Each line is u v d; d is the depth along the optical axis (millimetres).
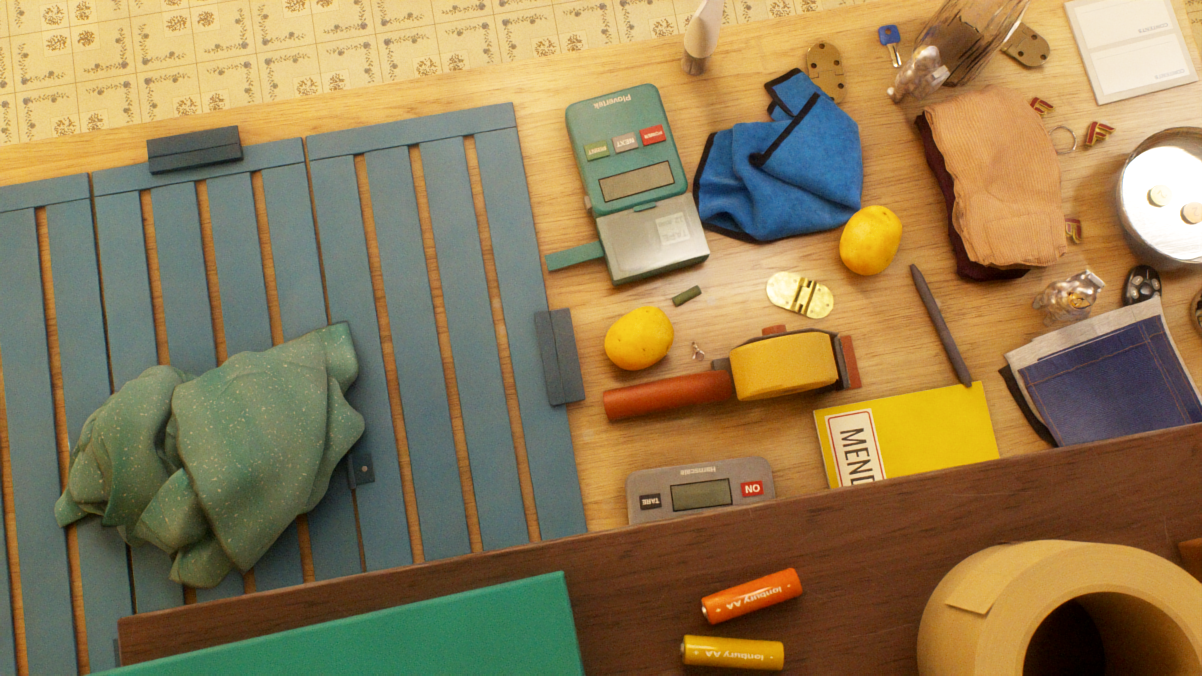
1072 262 1107
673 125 1131
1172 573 433
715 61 1143
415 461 1063
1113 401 1065
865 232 1058
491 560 527
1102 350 1073
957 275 1104
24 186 1110
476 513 1063
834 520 531
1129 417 1062
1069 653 520
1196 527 531
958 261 1091
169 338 1083
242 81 1939
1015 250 1053
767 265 1106
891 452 1067
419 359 1080
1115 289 1102
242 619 522
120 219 1104
